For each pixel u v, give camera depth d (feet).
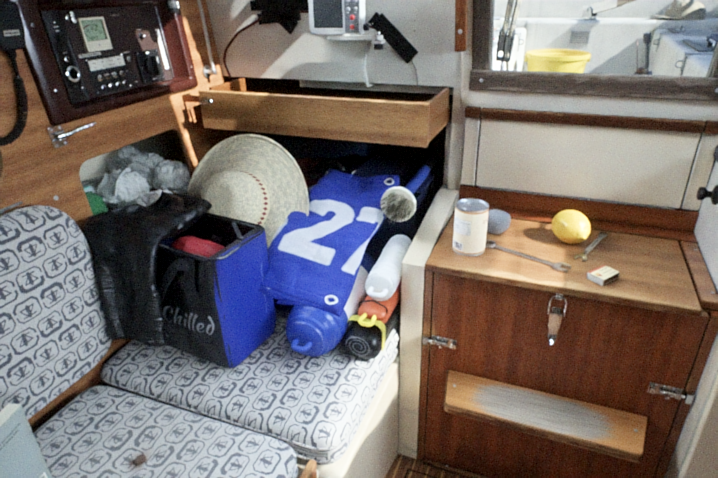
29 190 3.326
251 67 4.902
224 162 4.324
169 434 3.198
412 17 4.160
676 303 3.152
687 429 3.433
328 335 3.585
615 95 3.796
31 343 3.081
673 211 4.013
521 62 9.462
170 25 4.411
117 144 3.942
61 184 3.531
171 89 4.377
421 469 4.560
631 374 3.503
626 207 4.131
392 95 4.829
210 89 4.502
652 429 3.626
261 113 4.241
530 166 4.277
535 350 3.705
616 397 3.623
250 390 3.506
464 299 3.744
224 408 3.399
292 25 4.544
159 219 3.499
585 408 3.664
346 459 3.335
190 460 3.009
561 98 3.984
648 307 3.192
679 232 4.020
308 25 4.514
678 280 3.388
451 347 3.921
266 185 4.125
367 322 3.695
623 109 3.857
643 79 3.685
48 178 3.441
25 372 3.064
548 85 3.935
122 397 3.489
